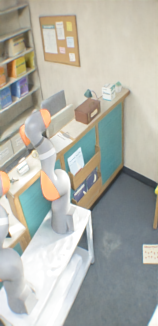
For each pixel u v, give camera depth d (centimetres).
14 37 337.5
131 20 231.6
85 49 295.9
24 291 143.9
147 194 305.3
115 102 255.0
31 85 409.9
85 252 239.7
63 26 302.5
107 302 212.6
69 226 192.8
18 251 205.1
